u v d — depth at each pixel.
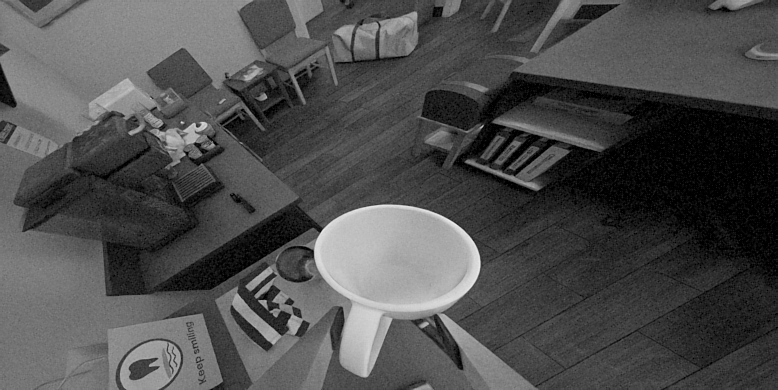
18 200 0.437
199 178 0.732
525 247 1.016
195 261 0.576
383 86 1.956
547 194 1.093
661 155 1.008
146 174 0.518
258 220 0.570
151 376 0.317
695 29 0.565
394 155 1.535
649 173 0.995
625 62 0.585
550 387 0.786
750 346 0.690
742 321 0.718
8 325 0.352
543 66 0.668
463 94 0.866
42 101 1.046
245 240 0.632
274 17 1.861
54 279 0.456
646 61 0.567
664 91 0.517
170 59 1.775
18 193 0.450
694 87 0.499
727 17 0.552
